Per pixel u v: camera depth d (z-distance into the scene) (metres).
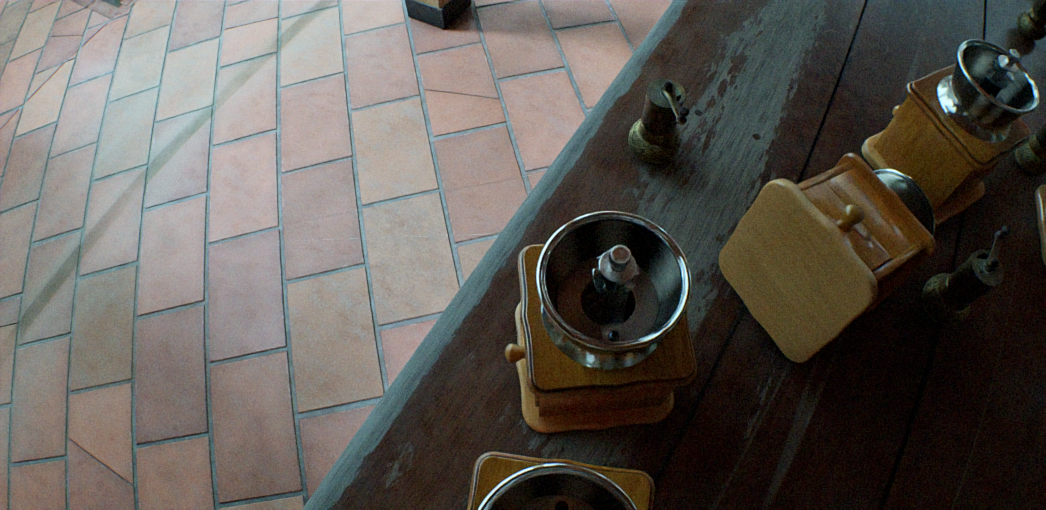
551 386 0.449
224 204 1.652
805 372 0.578
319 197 1.647
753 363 0.585
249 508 1.270
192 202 1.661
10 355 1.452
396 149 1.711
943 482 0.514
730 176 0.687
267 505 1.273
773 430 0.553
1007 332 0.581
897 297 0.610
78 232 1.637
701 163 0.696
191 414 1.374
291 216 1.623
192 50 1.974
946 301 0.559
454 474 0.548
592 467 0.425
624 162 0.700
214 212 1.641
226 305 1.506
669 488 0.534
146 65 1.959
